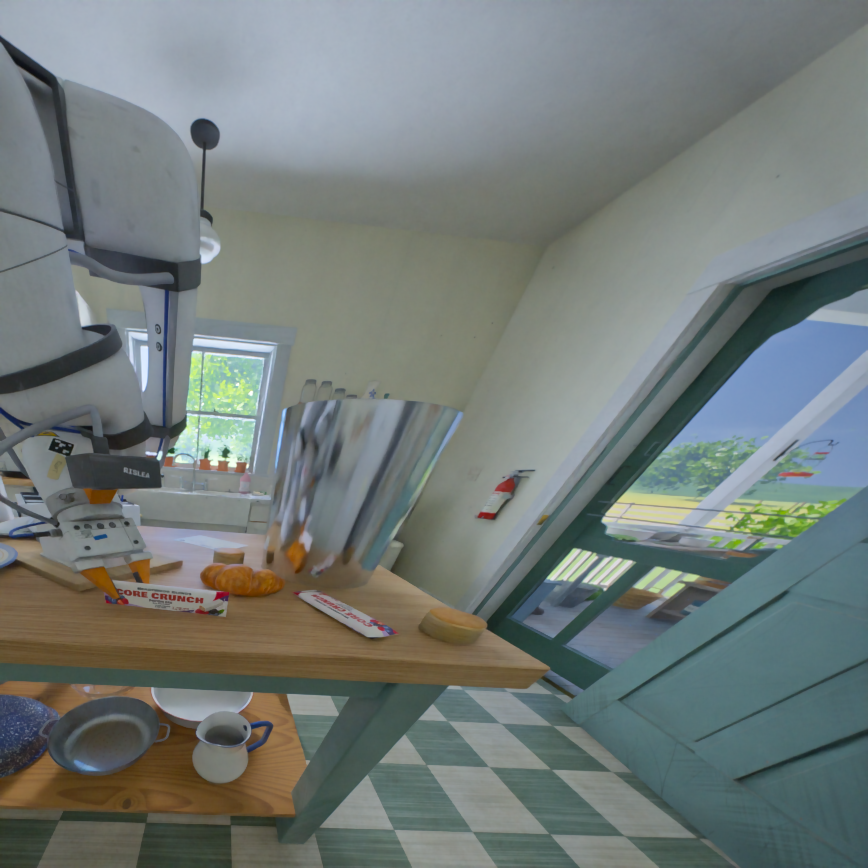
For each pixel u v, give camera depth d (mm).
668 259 1247
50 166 171
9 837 765
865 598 739
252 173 1467
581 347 1528
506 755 1122
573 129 1191
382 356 2062
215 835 804
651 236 1307
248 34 1004
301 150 1347
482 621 340
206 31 1005
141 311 1928
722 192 1122
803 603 829
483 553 1960
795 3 858
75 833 784
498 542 1864
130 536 351
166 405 341
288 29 986
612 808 959
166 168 203
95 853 748
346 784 569
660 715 1050
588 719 1256
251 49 1039
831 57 934
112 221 219
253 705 1011
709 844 878
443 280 1841
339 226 1712
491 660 315
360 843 812
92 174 199
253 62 1071
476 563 2005
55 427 303
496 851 819
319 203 1598
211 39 1023
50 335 215
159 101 1208
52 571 430
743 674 896
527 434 1755
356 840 818
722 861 838
